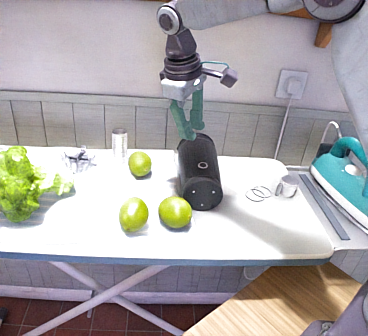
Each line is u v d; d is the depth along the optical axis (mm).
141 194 679
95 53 808
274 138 972
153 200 665
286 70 854
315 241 596
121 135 736
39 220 575
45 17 750
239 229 610
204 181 602
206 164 642
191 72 496
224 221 627
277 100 910
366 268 1376
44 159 765
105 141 945
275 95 895
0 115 876
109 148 957
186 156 685
